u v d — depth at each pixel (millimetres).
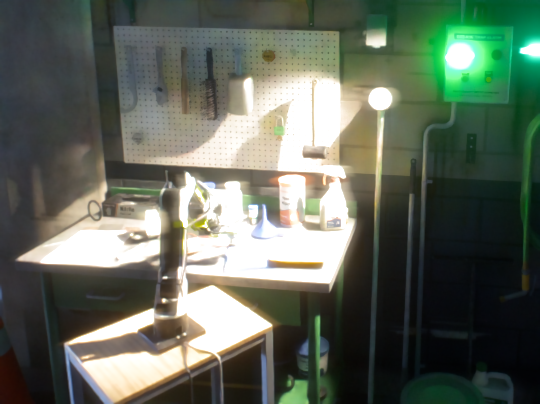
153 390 1384
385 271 2452
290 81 2298
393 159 2340
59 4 2328
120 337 1565
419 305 2439
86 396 2278
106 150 2479
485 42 2089
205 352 1506
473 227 2364
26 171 2512
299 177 2280
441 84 2251
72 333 2670
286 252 2024
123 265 1919
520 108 2236
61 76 2395
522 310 2419
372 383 2319
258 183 2431
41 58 2388
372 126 2320
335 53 2252
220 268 1911
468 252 2391
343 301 2506
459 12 2184
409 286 2326
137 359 1470
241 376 2397
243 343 1571
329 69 2269
